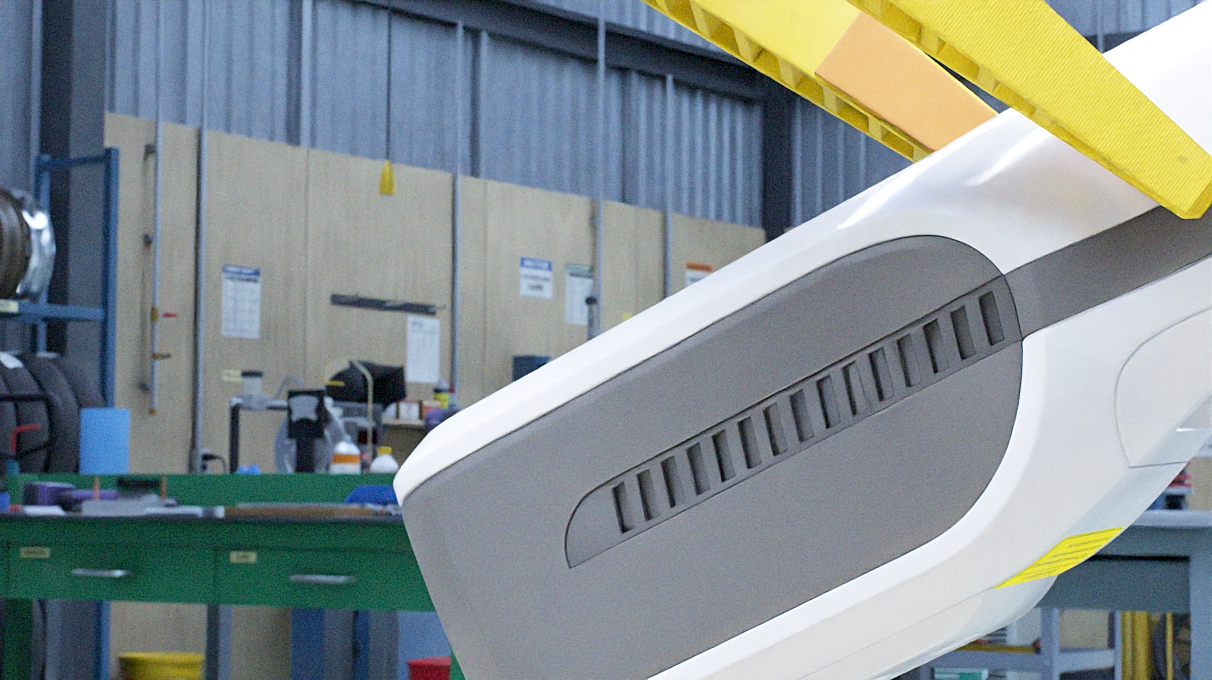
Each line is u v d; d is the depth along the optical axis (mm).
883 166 13566
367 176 11190
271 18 10851
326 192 10967
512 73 12184
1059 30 313
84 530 5476
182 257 10248
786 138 13842
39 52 9762
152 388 10021
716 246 13463
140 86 10187
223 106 10602
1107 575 5163
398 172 11362
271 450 10634
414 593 4968
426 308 11482
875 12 324
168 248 10186
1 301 8881
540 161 12343
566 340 12349
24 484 6199
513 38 12104
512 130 12170
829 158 13752
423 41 11647
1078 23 12975
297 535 5135
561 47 12386
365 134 11296
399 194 11363
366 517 5073
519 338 12044
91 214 9718
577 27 12616
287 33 10903
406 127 11528
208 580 5275
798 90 418
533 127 12329
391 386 10747
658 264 13015
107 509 5588
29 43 9750
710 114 13627
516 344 12024
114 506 5577
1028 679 12458
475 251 11794
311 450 6807
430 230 11532
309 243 10868
